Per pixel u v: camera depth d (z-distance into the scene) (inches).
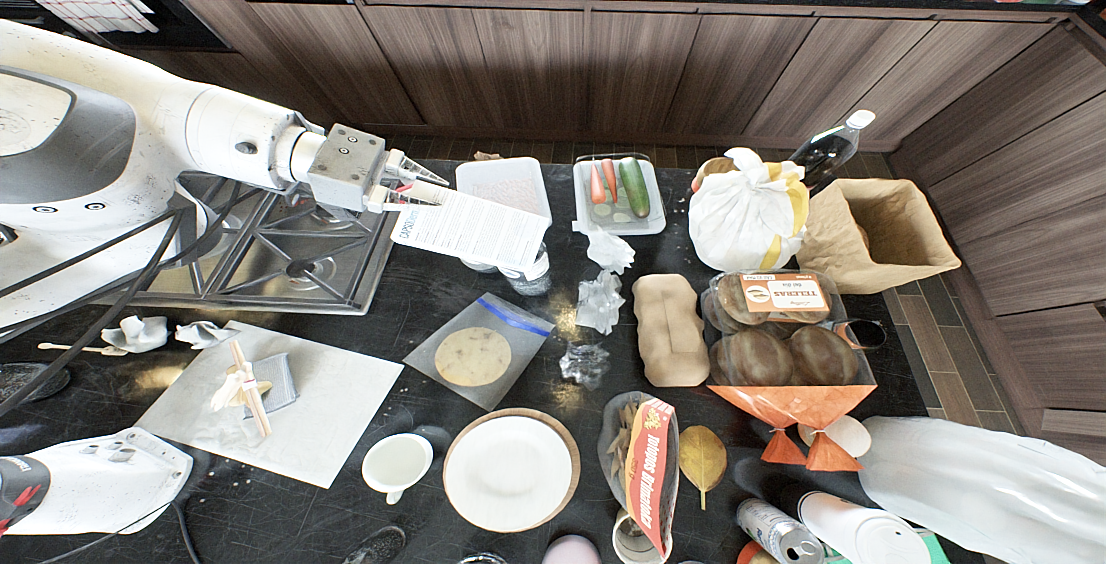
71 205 7.83
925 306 65.29
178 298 25.72
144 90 8.88
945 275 68.46
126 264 10.71
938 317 64.26
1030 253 54.16
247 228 28.72
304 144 10.86
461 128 83.17
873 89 65.40
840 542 16.12
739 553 20.02
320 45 61.60
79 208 7.99
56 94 7.58
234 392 22.19
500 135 84.96
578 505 21.16
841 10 52.17
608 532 20.53
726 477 21.89
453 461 20.76
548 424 22.71
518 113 75.29
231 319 26.77
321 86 70.50
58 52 8.16
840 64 60.73
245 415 22.43
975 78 62.22
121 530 18.37
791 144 83.50
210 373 24.81
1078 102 50.00
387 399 24.03
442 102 73.21
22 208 7.45
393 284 28.25
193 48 64.98
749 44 57.94
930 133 71.49
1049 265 51.87
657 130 78.44
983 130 61.86
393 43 60.61
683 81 65.54
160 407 23.71
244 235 28.50
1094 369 46.64
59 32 60.73
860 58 59.48
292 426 23.18
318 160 10.91
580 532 20.53
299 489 21.50
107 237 9.32
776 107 70.57
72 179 7.56
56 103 7.51
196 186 32.93
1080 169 49.31
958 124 66.15
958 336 62.53
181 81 9.48
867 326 23.21
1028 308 53.94
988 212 60.20
